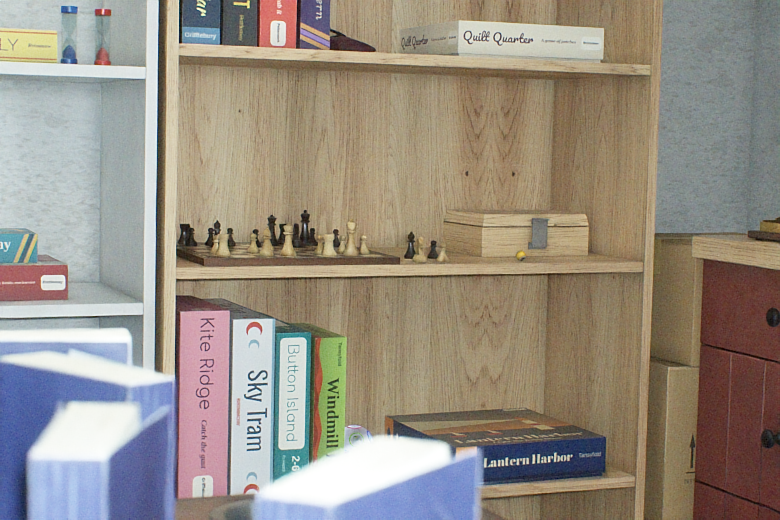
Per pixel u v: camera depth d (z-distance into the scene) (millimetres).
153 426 660
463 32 2488
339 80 2751
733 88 3109
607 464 2752
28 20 2525
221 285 2699
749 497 2492
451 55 2521
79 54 2563
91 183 2590
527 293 2939
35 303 2269
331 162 2759
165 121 2286
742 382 2507
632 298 2667
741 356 2509
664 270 2764
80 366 794
